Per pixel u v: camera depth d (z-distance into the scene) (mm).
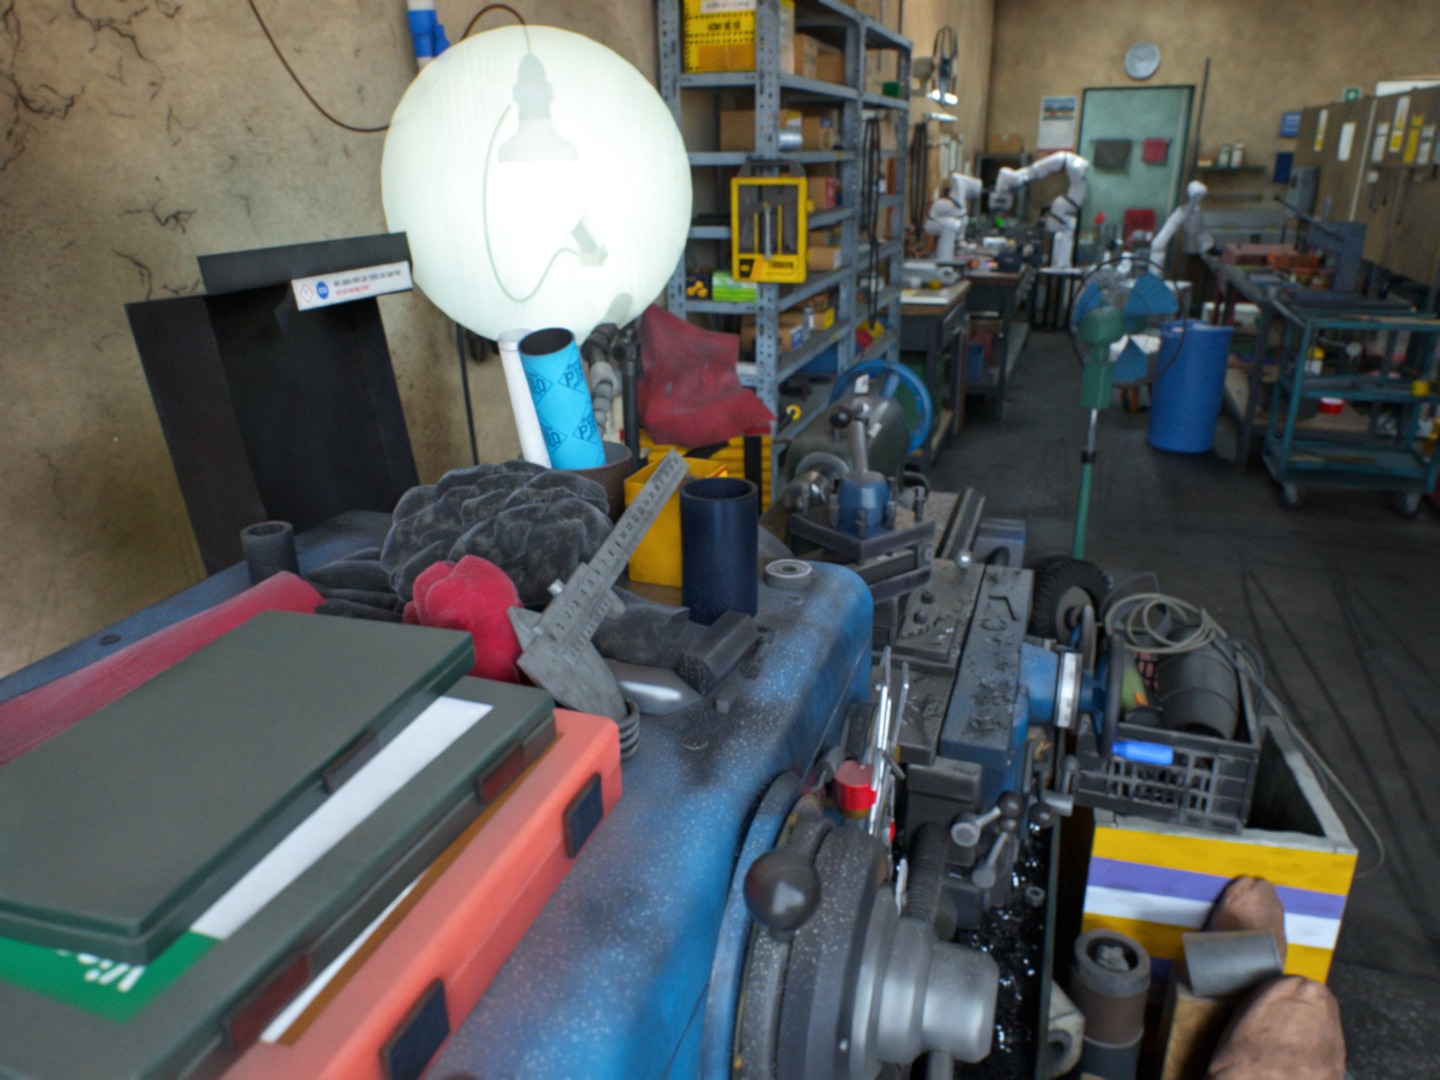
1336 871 1573
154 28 1229
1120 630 1912
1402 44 8895
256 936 273
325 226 1539
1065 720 1200
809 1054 401
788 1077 407
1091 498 4838
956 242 6331
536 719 384
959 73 7958
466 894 319
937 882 998
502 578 451
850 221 3504
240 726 347
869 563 1107
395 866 314
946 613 1264
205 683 376
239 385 928
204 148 1316
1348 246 4792
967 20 8074
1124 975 1511
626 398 1297
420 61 1636
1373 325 4307
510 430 2112
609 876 384
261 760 327
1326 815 1640
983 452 5591
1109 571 4004
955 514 1742
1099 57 9661
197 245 1321
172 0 1248
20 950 270
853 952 413
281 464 975
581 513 537
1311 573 3960
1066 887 1883
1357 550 4178
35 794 311
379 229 1656
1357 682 3156
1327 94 9189
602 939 354
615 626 536
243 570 673
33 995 255
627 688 483
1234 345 7150
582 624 473
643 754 461
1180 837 1607
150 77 1231
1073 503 4773
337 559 689
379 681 375
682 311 2760
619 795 424
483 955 325
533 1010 324
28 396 1128
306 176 1491
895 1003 425
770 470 2384
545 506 537
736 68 2521
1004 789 1137
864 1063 420
